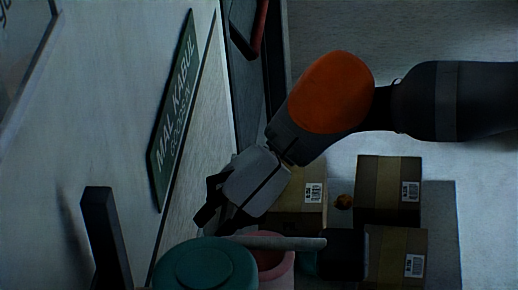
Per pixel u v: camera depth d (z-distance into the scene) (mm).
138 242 1437
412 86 1627
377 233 2016
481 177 3424
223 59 2160
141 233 1454
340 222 2173
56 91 1075
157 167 1504
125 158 1360
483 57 3543
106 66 1264
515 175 3420
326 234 1584
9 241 947
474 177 3426
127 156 1370
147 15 1475
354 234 1581
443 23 3468
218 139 2107
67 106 1112
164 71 1591
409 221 2056
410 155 3536
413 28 3493
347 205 2183
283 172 1705
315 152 1683
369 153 3559
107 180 1274
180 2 1708
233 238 1581
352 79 1641
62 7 1092
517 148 3525
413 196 2061
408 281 1913
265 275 1790
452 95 1593
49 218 1057
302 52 3605
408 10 3447
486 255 3148
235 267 1039
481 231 3229
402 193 2070
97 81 1225
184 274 1029
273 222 2062
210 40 1998
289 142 1665
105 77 1260
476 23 3455
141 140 1447
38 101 1020
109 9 1275
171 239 1657
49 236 1058
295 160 1681
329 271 1547
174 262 1050
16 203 963
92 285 1175
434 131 1623
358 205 2054
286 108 1679
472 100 1589
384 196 2067
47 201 1051
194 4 1831
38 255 1026
